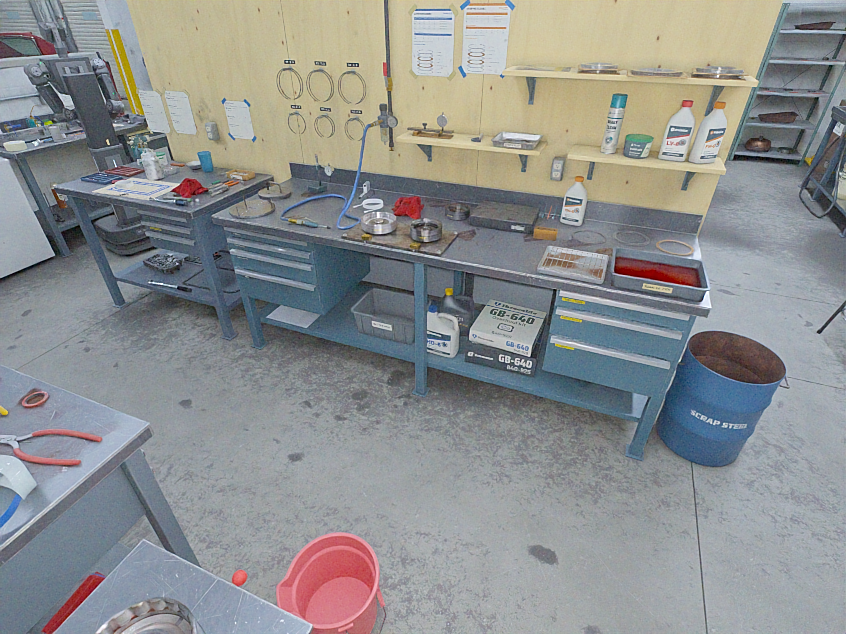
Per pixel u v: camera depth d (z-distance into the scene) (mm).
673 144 1910
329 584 1695
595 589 1686
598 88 2039
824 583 1703
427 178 2578
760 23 1730
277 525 1896
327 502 1984
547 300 2780
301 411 2432
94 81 3366
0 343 2928
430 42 2206
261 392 2553
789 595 1669
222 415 2409
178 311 3236
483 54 2144
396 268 3095
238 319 3152
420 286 2152
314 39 2417
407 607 1636
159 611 807
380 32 2271
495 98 2225
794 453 2200
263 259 2427
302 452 2208
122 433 1167
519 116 2225
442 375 2670
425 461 2163
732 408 1931
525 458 2177
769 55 5706
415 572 1738
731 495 2011
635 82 1975
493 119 2278
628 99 2017
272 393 2546
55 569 1099
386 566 1756
